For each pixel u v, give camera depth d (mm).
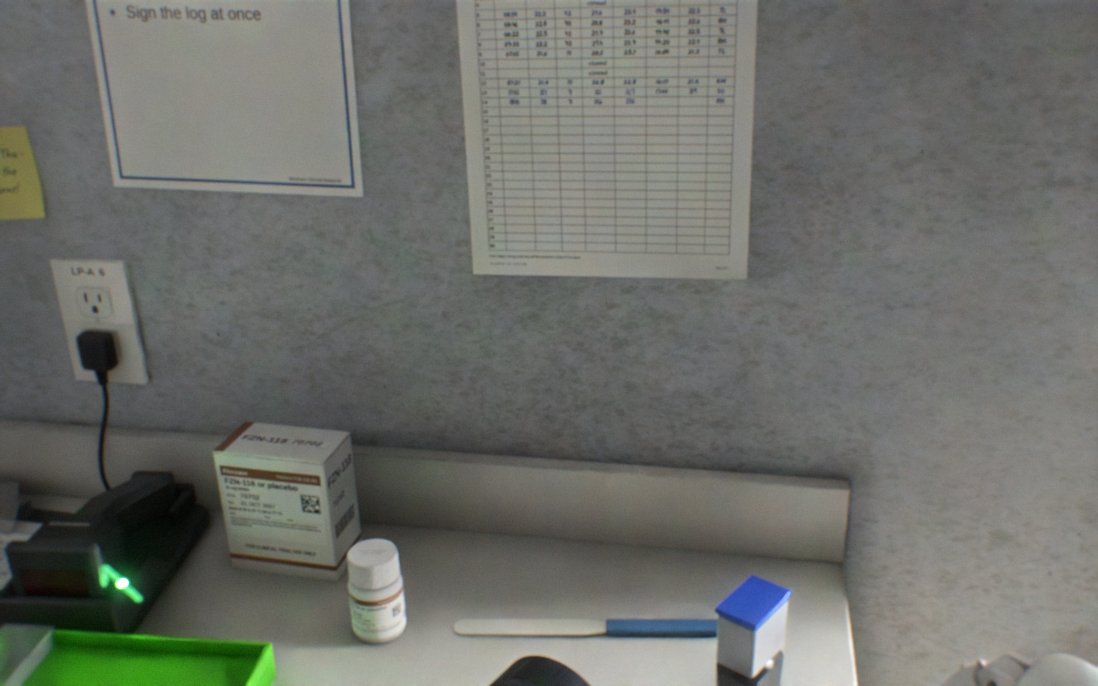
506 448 908
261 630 800
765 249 798
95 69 842
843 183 768
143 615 808
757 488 849
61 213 899
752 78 750
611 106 777
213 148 848
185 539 889
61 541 770
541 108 787
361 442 933
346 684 742
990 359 799
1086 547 844
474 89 790
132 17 818
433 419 910
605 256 822
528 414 891
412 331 881
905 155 752
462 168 817
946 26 715
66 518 797
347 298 880
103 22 824
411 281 863
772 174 775
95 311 923
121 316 921
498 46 775
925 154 749
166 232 888
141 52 828
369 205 844
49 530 782
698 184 787
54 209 899
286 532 847
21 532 923
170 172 862
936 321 795
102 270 906
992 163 743
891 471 850
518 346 868
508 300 854
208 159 852
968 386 810
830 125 754
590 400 875
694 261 810
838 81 741
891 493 857
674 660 757
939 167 751
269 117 830
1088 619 868
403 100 805
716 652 689
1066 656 369
